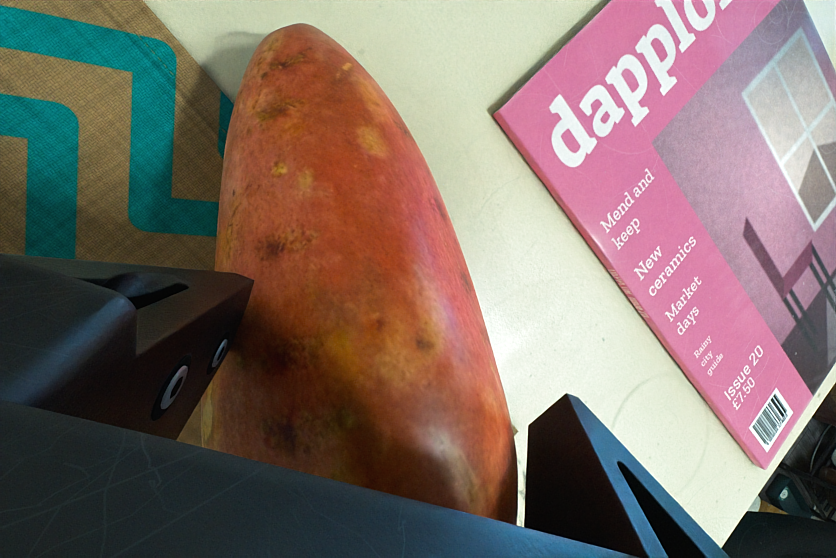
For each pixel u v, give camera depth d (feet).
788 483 4.795
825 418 4.472
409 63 0.496
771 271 0.721
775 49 0.683
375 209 0.253
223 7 0.425
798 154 0.722
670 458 0.693
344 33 0.468
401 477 0.202
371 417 0.206
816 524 1.585
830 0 0.762
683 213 0.642
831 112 0.741
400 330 0.224
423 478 0.205
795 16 0.692
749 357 0.716
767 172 0.700
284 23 0.446
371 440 0.203
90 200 0.392
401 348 0.220
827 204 0.759
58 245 0.386
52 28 0.375
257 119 0.283
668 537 0.226
